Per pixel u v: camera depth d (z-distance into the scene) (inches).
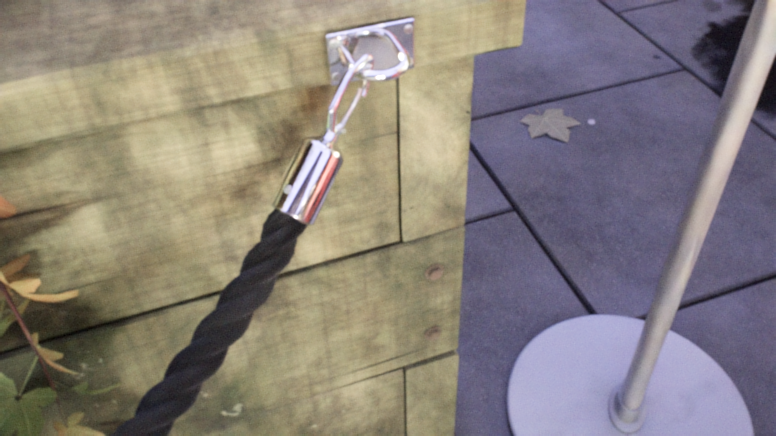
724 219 51.08
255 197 23.40
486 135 59.09
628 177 54.73
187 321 25.94
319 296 27.58
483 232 50.63
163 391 17.84
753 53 23.85
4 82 17.50
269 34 19.04
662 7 74.95
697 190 28.26
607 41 69.99
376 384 32.59
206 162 21.88
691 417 38.99
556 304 45.64
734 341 43.18
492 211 52.25
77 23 19.63
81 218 21.60
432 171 25.42
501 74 65.99
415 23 20.25
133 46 18.62
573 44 69.70
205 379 18.22
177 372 18.23
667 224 50.83
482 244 49.75
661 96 62.76
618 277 47.22
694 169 55.27
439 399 35.37
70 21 19.73
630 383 36.96
